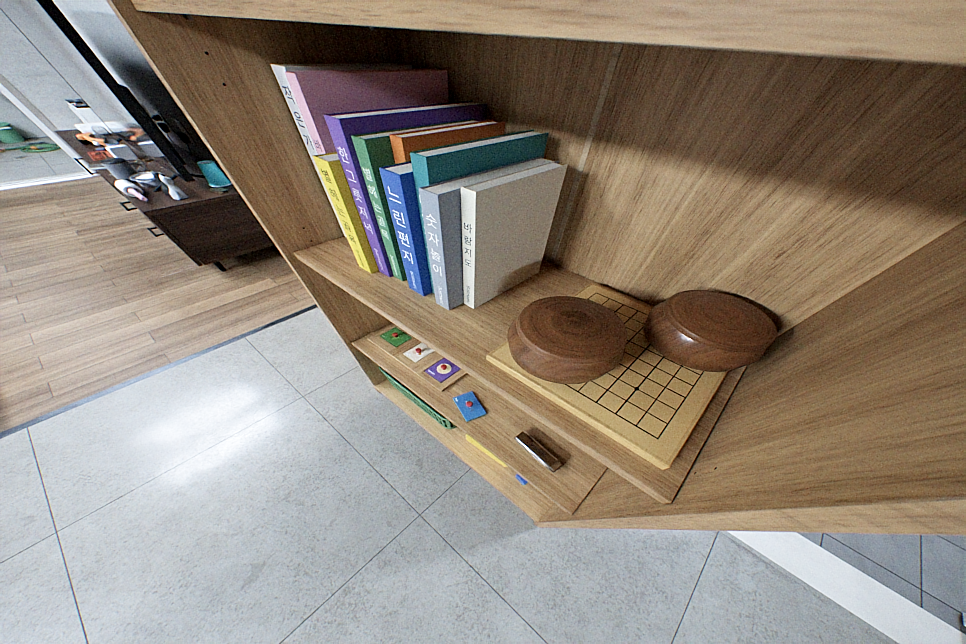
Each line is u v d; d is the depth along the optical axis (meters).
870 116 0.243
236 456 0.929
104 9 1.159
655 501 0.310
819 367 0.254
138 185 1.381
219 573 0.732
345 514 0.832
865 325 0.246
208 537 0.782
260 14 0.187
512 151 0.365
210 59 0.342
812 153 0.275
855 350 0.231
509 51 0.373
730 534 0.839
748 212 0.332
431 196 0.301
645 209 0.397
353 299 0.724
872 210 0.275
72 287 1.453
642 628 0.697
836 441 0.176
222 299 1.440
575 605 0.720
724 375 0.369
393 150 0.341
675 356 0.349
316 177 0.496
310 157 0.471
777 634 0.700
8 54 1.891
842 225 0.293
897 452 0.141
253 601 0.700
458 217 0.335
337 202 0.409
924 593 0.766
